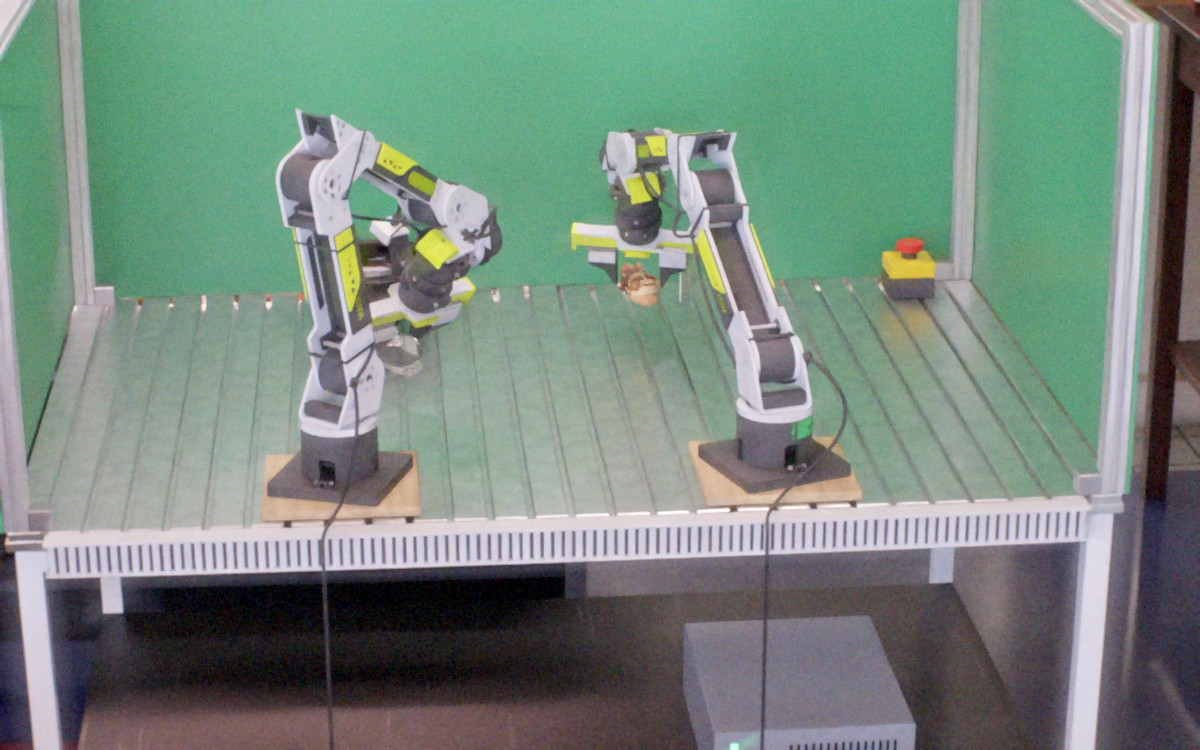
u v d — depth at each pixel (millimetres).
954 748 3676
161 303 3959
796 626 3803
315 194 3067
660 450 3383
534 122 3944
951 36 3951
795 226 4033
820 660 3697
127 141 3901
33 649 3196
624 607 4129
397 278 3751
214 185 3935
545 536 3156
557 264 4022
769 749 3505
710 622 3818
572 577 4496
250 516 3212
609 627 4060
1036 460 3344
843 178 4013
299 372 3669
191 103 3890
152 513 3190
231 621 4081
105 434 3456
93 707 3800
